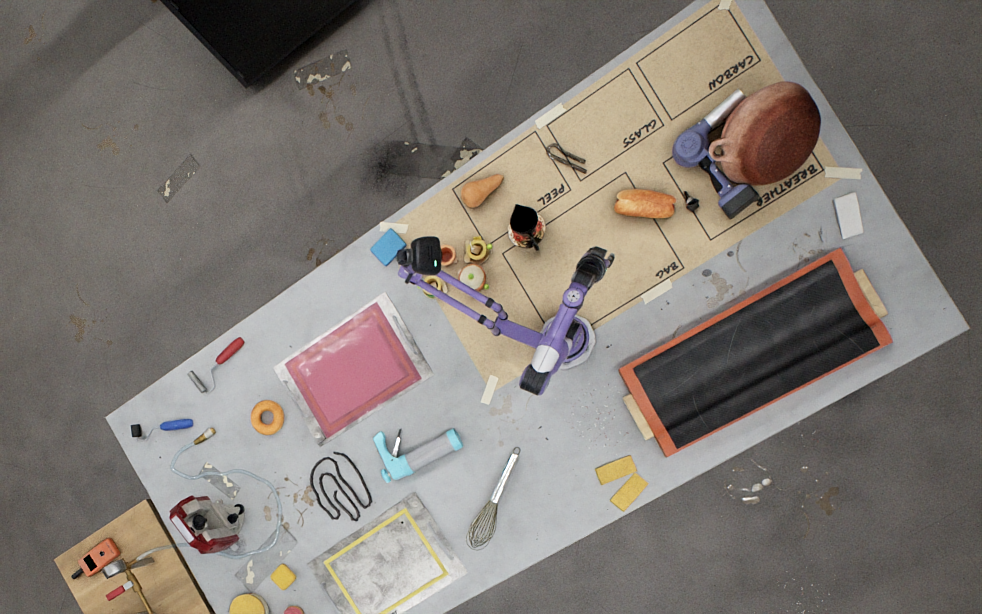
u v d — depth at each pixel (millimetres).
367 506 2730
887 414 3110
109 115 3812
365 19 3472
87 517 4038
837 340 2294
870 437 3132
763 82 2327
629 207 2403
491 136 3385
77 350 3967
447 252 2587
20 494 4124
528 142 2504
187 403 2875
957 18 2939
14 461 4116
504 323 2485
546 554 2605
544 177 2502
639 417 2457
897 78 3002
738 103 2280
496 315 2576
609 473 2517
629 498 2510
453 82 3404
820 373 2304
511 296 2559
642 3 3195
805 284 2293
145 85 3753
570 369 2535
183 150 3735
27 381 4054
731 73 2346
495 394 2600
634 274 2461
